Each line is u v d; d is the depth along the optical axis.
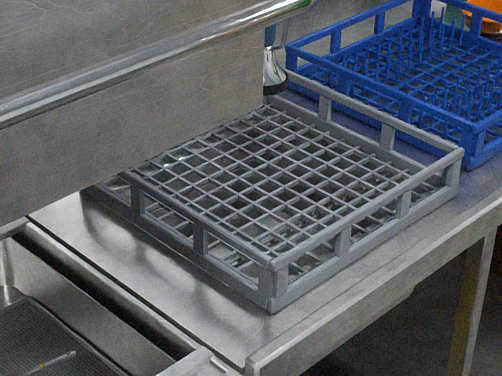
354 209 1.764
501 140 1.948
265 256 1.494
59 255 1.680
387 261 1.656
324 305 1.526
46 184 0.971
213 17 1.046
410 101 1.940
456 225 1.710
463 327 2.042
